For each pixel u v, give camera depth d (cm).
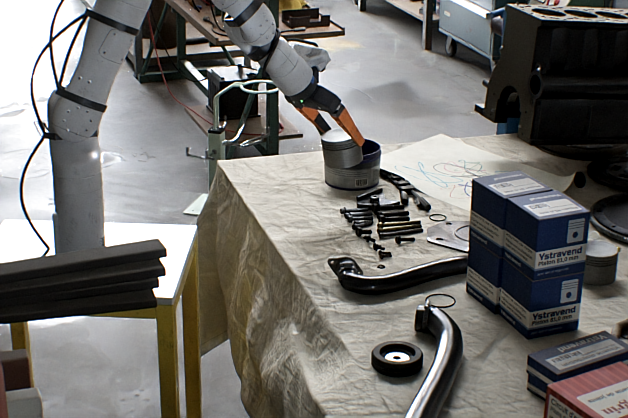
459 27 654.7
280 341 245.1
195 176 511.9
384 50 690.9
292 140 553.1
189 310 259.0
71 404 348.2
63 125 225.4
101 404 348.6
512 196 221.6
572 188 287.4
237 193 283.4
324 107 251.9
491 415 197.1
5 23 743.9
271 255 258.3
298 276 242.8
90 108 225.3
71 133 226.1
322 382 210.9
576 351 203.0
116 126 568.8
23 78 638.0
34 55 678.2
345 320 226.7
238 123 536.5
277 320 252.2
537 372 200.5
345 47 695.7
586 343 205.5
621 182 285.7
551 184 289.4
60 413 343.7
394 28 735.8
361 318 227.5
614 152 306.4
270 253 259.1
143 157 531.8
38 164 523.2
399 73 650.1
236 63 664.4
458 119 582.2
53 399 350.5
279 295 252.3
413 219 269.9
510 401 201.0
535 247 214.1
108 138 553.7
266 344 254.3
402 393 203.3
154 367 368.4
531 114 282.2
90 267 108.9
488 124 576.1
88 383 359.1
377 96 613.3
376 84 631.7
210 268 302.9
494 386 205.4
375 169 285.4
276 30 245.2
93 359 372.1
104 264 109.4
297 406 218.9
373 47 696.3
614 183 285.1
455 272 242.5
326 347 222.2
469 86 630.6
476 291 234.1
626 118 291.6
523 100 285.0
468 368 210.9
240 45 244.5
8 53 682.2
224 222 291.5
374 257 251.9
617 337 216.3
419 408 190.6
